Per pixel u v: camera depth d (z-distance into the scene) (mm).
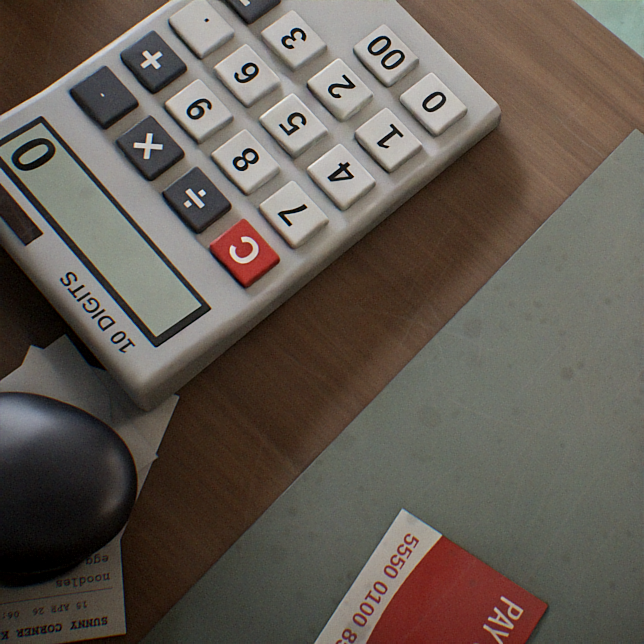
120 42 573
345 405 544
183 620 515
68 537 504
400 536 526
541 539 528
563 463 537
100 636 512
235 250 541
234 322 534
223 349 542
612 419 543
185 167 555
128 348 521
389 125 563
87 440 518
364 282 560
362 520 528
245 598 518
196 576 522
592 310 557
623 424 543
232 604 517
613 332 555
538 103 588
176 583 521
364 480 533
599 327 555
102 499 509
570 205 571
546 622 518
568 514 531
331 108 565
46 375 544
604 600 521
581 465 537
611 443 540
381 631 515
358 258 564
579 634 517
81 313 525
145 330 525
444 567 523
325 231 549
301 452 538
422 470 535
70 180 547
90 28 594
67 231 537
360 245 565
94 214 542
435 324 555
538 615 518
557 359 550
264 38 575
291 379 547
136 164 552
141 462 534
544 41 597
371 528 527
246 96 564
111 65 569
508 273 561
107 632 513
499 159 579
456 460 537
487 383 547
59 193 543
